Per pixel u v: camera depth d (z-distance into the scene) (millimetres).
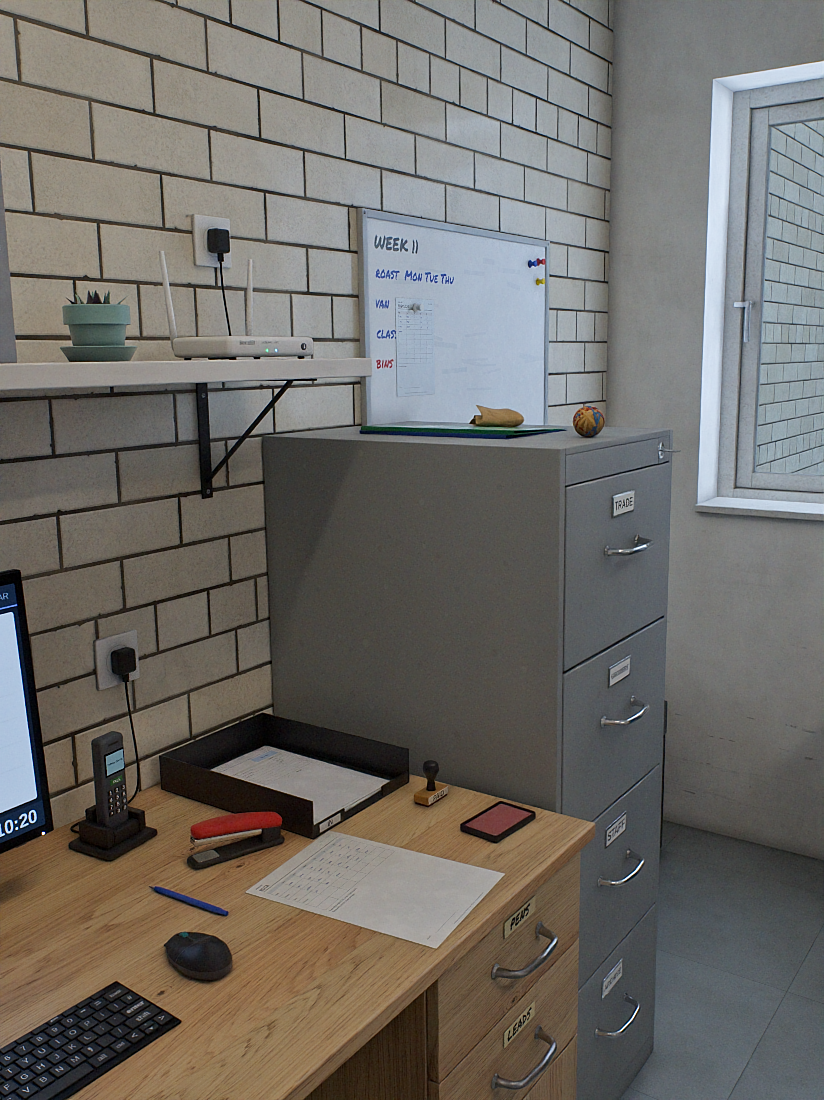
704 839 3136
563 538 1606
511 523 1639
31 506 1529
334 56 1989
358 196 2088
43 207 1499
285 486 1902
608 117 2990
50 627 1576
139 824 1568
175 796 1726
